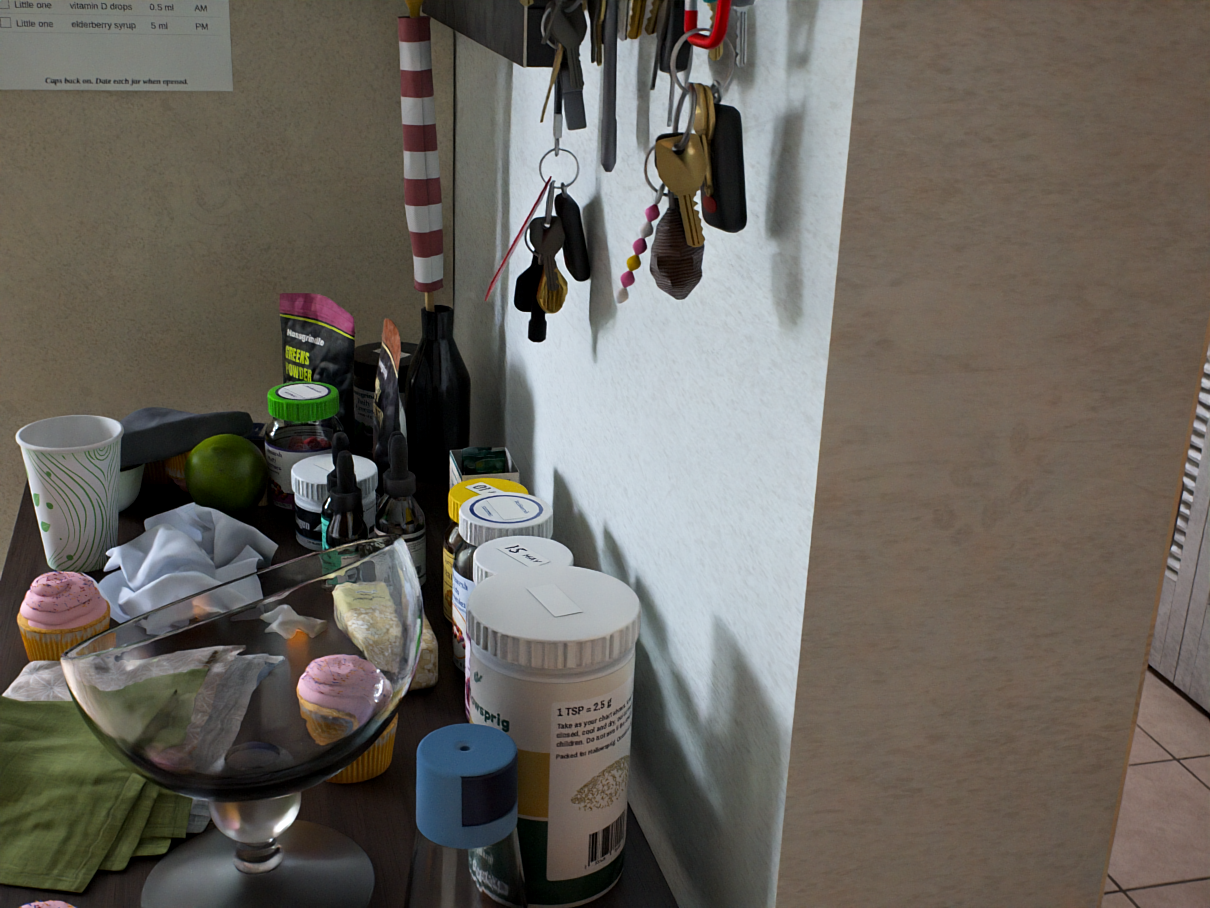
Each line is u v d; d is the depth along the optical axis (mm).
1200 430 2648
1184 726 2654
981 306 644
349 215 1528
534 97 1158
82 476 1133
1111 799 767
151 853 829
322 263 1538
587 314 1034
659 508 890
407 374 1352
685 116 801
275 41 1449
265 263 1523
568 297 1086
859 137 601
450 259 1571
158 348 1526
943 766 730
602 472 1018
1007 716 729
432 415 1344
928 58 597
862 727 709
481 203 1405
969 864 758
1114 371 673
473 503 1012
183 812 860
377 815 877
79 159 1442
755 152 703
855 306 628
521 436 1282
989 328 649
